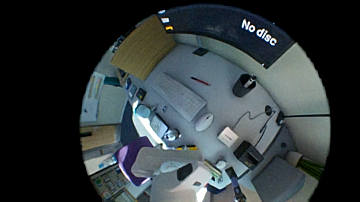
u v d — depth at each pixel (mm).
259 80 260
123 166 230
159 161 124
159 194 52
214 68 288
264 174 306
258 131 302
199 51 269
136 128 1261
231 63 272
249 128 307
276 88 206
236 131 316
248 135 311
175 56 294
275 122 282
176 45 276
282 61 82
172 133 281
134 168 83
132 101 368
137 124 1242
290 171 158
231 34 69
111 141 1061
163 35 143
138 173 79
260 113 291
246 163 250
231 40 88
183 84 315
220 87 299
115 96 778
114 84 426
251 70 244
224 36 84
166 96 316
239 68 272
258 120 296
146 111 312
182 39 233
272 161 318
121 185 605
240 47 97
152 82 331
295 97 135
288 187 113
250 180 369
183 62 297
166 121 348
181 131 344
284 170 197
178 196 58
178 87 299
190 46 274
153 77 327
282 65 95
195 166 86
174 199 52
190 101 307
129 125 1298
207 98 312
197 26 69
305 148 177
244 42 75
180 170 88
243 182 376
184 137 346
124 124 1339
